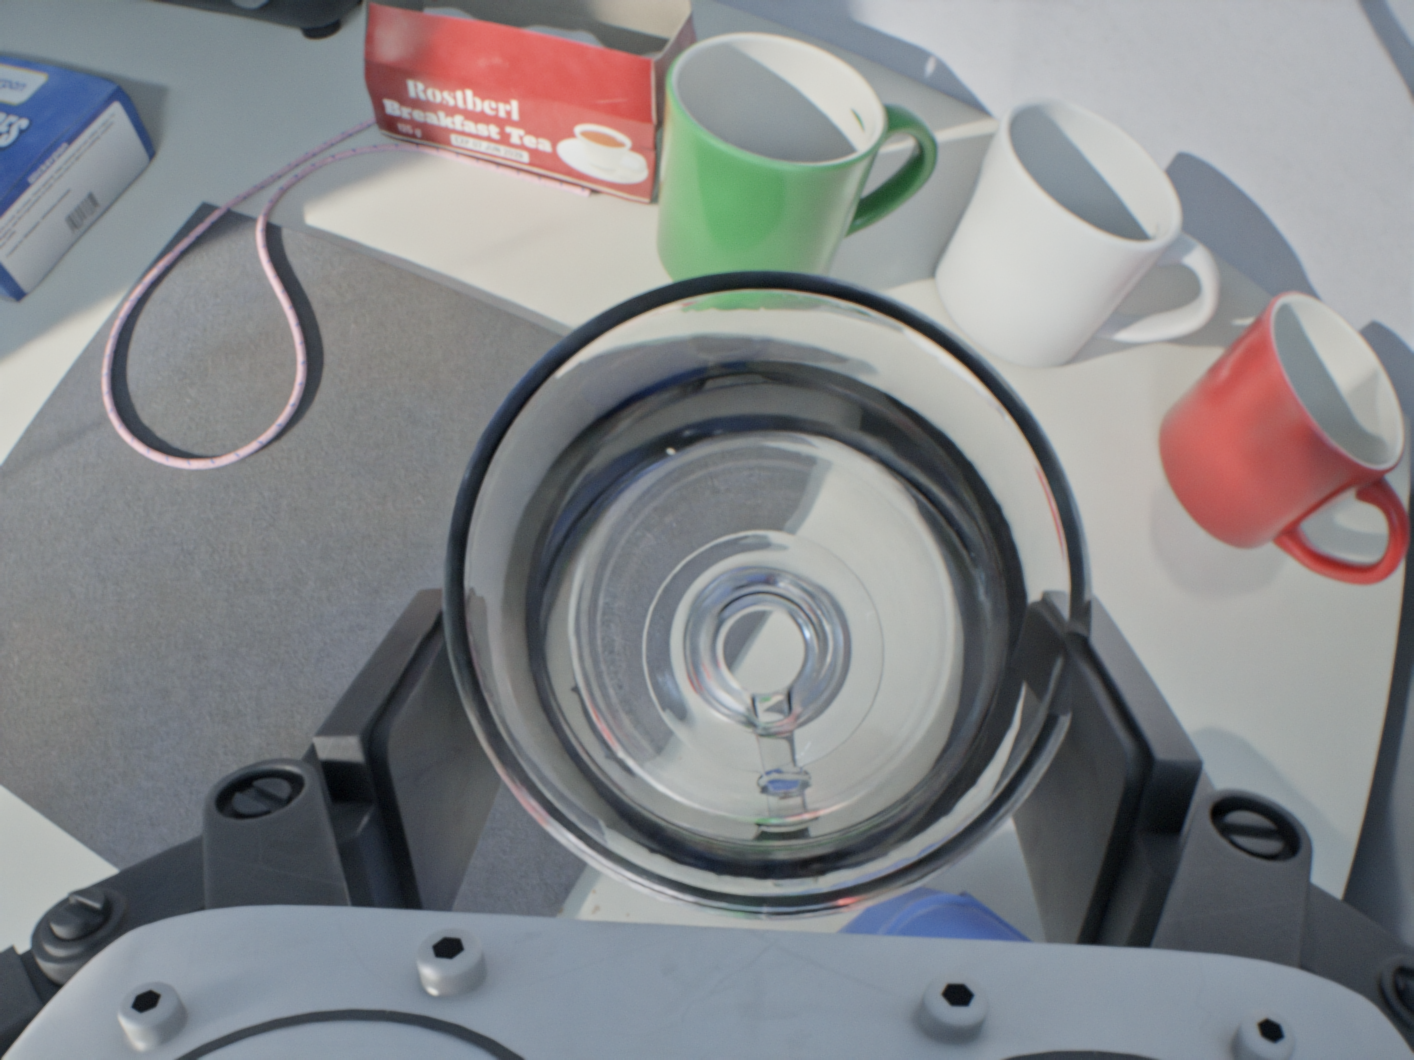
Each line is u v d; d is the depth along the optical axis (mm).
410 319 359
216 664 354
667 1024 51
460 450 350
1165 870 69
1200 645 310
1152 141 290
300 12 359
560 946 59
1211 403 270
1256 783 301
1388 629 295
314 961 61
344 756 95
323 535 354
